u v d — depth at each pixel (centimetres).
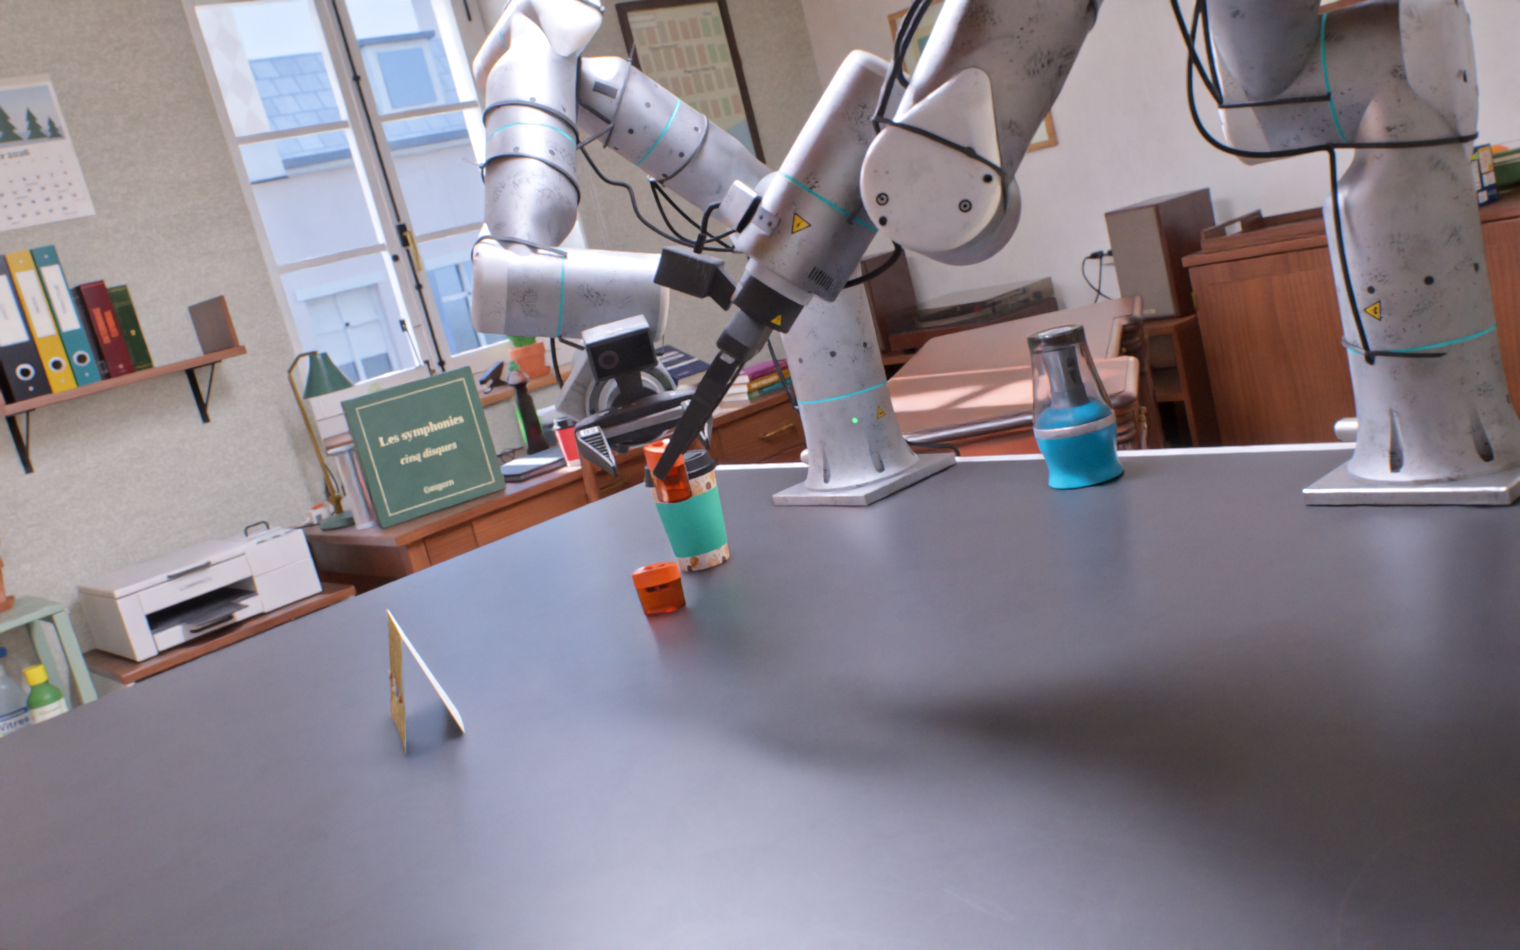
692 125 174.3
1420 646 91.7
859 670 114.5
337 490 358.6
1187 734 87.6
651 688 123.5
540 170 149.6
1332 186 119.7
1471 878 65.2
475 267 143.7
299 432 364.6
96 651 324.4
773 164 475.8
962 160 94.4
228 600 314.2
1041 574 127.6
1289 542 119.0
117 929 100.0
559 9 159.4
